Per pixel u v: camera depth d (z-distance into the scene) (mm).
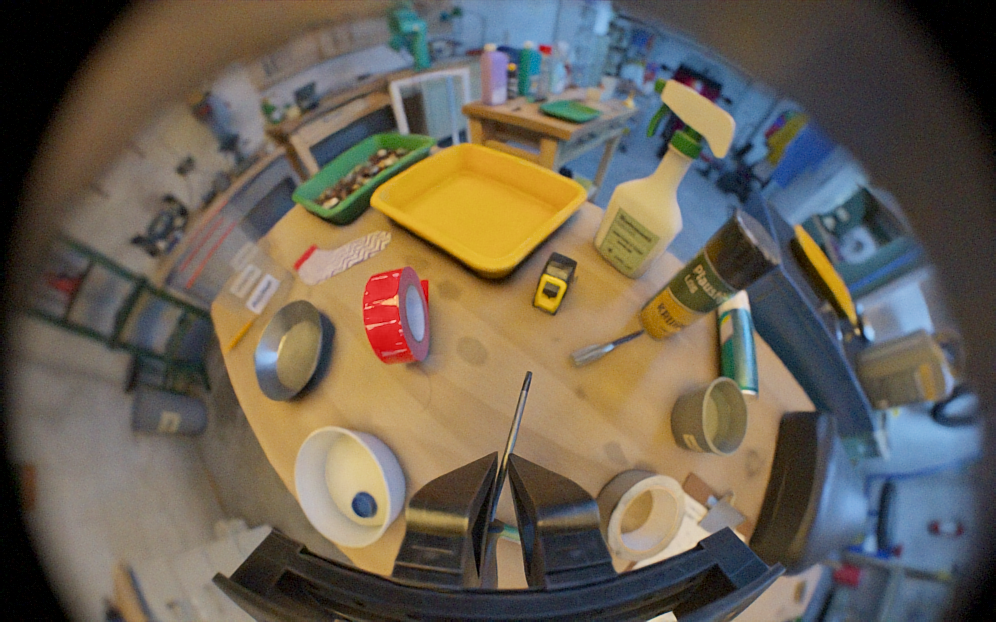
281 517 729
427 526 52
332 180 366
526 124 559
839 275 608
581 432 257
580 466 245
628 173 1848
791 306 259
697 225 1698
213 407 833
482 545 75
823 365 253
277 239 324
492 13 937
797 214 1337
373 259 311
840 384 229
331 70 649
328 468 211
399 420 245
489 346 281
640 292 324
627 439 257
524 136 679
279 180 769
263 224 1070
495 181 380
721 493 234
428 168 328
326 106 632
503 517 221
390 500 171
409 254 317
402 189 318
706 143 3119
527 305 301
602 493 228
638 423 264
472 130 682
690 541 208
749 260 128
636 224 246
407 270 211
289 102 611
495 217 346
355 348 267
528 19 1176
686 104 108
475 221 340
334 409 239
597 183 1380
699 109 103
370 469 220
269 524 691
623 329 302
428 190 362
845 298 248
